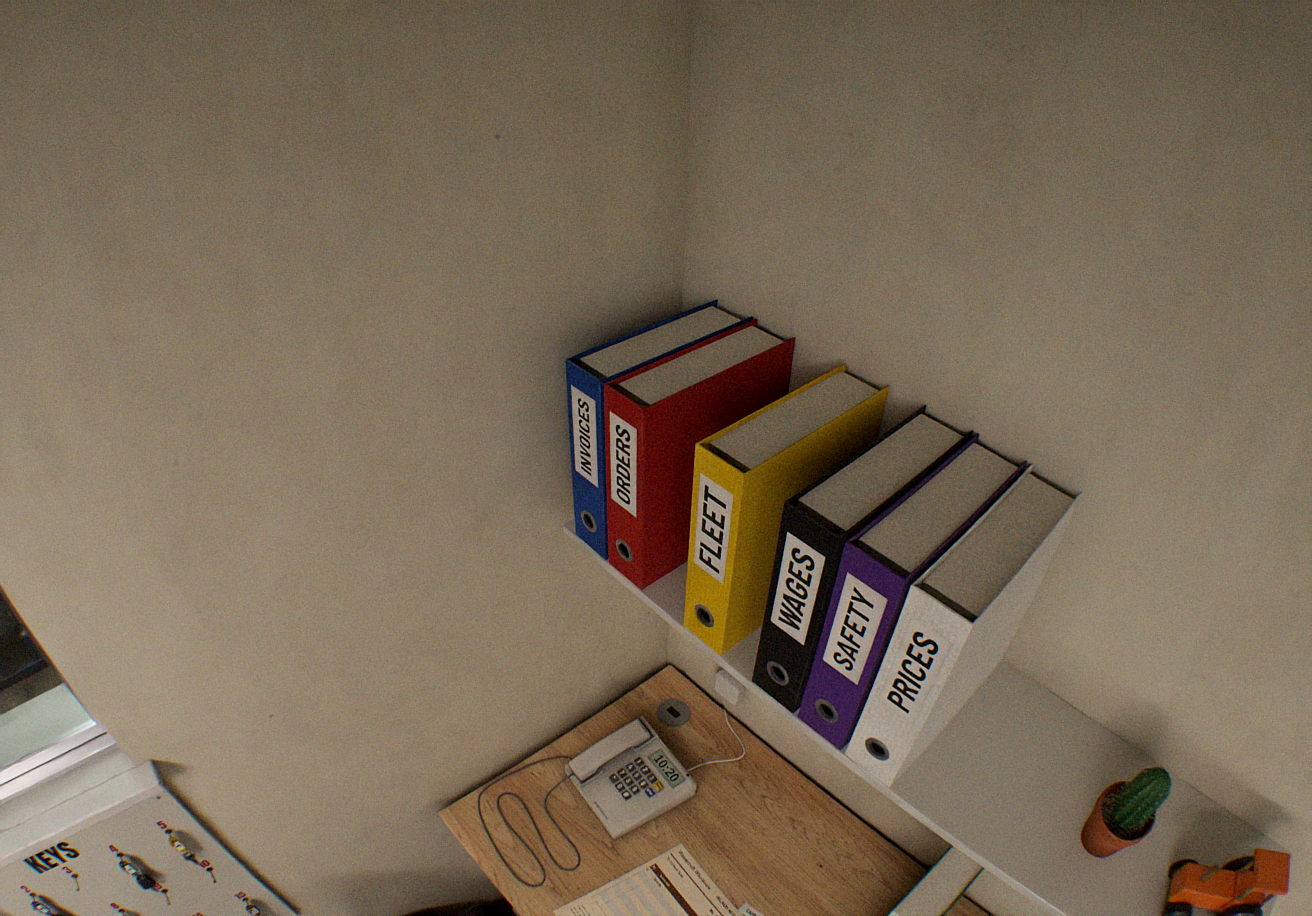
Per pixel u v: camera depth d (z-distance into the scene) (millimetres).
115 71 516
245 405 797
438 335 950
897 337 942
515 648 1362
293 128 688
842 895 1256
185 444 758
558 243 1013
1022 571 716
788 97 911
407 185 819
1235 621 671
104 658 767
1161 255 626
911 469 845
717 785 1481
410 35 723
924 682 721
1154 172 595
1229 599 672
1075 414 778
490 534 1183
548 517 1259
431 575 1133
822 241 973
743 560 916
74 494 669
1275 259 522
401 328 906
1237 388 603
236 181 671
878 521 773
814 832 1380
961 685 802
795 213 987
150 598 794
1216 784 730
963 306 847
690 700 1665
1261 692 654
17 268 527
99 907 849
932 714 752
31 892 727
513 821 1394
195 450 771
